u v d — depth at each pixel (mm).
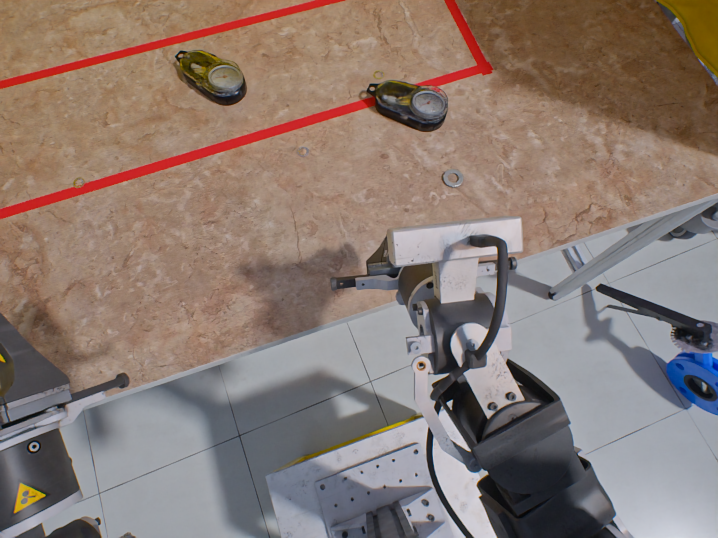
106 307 632
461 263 315
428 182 688
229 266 649
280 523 795
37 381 324
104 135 724
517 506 312
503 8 798
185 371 604
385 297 630
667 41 769
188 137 721
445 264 314
